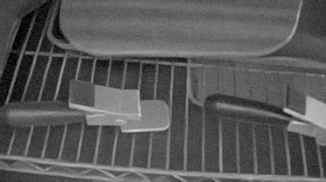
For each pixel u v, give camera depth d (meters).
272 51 0.625
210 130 0.653
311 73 0.650
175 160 0.619
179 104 0.678
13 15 0.658
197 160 0.621
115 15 0.642
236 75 0.714
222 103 0.567
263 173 0.613
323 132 0.553
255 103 0.569
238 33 0.634
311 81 0.715
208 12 0.657
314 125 0.550
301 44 0.675
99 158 0.614
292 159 0.629
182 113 0.669
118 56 0.605
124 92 0.563
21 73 0.697
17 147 0.616
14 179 0.585
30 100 0.667
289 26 0.651
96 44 0.606
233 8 0.666
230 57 0.624
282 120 0.565
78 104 0.521
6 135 0.626
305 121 0.559
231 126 0.659
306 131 0.568
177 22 0.640
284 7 0.676
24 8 0.673
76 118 0.553
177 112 0.669
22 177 0.588
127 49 0.603
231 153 0.631
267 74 0.719
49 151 0.616
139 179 0.562
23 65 0.708
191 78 0.687
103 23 0.631
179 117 0.664
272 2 0.681
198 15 0.652
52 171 0.561
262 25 0.648
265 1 0.681
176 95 0.688
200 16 0.651
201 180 0.602
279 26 0.649
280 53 0.661
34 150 0.615
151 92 0.689
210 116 0.668
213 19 0.649
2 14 0.655
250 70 0.650
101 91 0.550
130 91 0.565
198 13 0.655
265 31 0.640
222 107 0.567
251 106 0.566
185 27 0.635
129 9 0.652
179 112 0.669
